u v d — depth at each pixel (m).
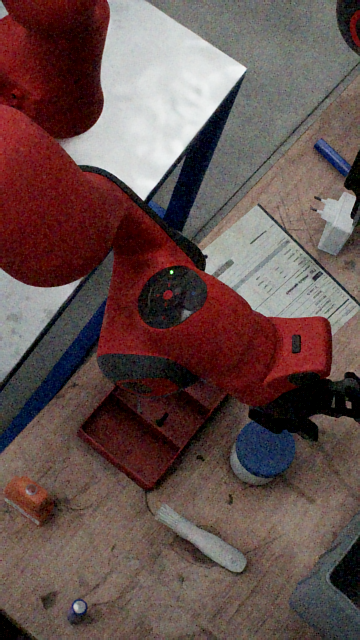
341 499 1.513
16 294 1.599
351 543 1.315
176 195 2.170
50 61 1.565
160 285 1.125
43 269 0.991
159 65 1.795
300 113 2.716
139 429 1.489
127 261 1.217
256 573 1.452
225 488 1.486
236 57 2.741
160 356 1.151
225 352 1.134
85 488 1.449
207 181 2.592
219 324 1.115
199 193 2.576
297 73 2.760
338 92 2.763
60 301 1.608
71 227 0.973
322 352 1.175
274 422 1.351
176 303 1.107
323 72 2.777
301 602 1.396
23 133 0.919
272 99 2.715
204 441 1.505
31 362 2.342
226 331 1.123
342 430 1.551
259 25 2.792
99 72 1.651
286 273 1.626
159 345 1.134
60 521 1.426
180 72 1.798
